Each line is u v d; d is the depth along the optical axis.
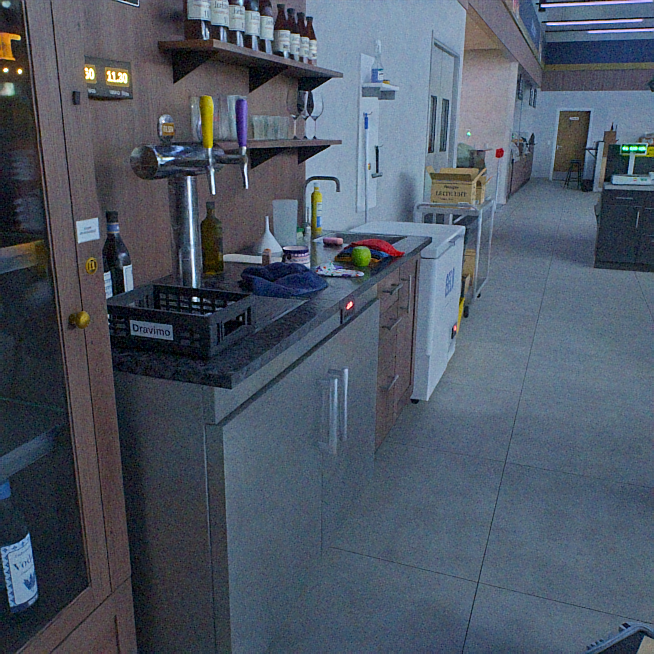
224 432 1.367
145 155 1.563
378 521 2.425
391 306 2.710
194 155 1.703
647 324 4.996
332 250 2.711
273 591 1.738
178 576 1.517
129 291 1.569
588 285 6.264
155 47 2.007
